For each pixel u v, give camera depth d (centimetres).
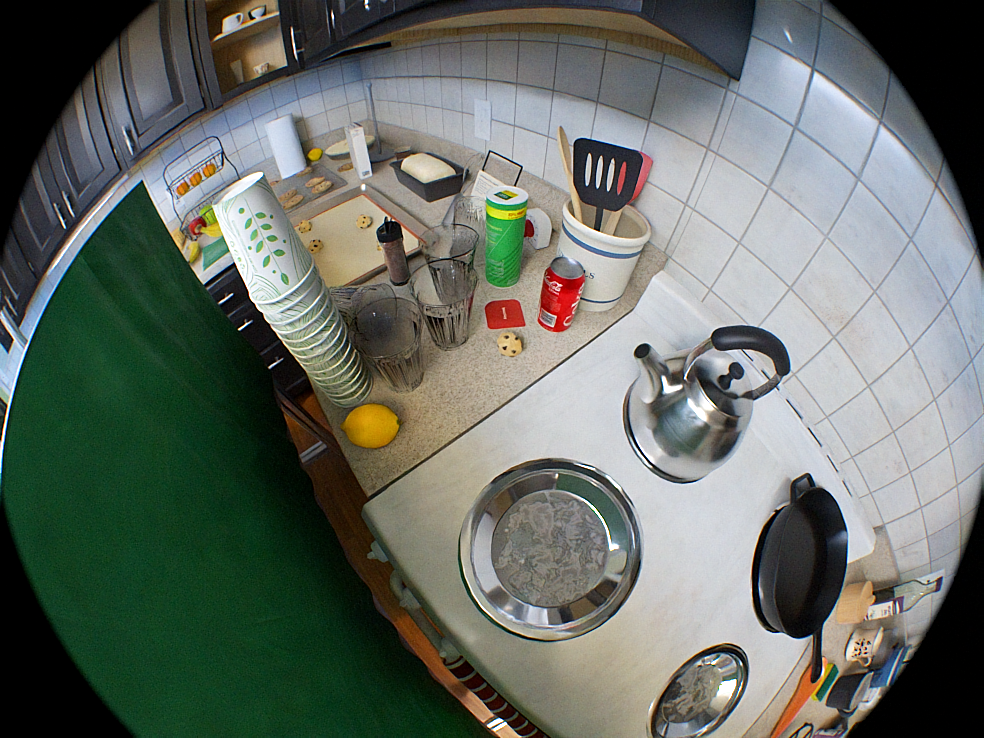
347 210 73.1
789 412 34.7
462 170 72.4
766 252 32.1
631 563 32.9
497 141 64.7
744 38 11.3
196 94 35.0
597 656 26.5
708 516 35.2
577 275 41.9
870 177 10.0
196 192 76.5
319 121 95.0
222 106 56.4
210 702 5.3
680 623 27.6
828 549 26.5
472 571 32.7
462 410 43.9
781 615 23.1
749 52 13.3
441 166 69.5
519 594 33.6
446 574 32.6
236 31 27.4
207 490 22.5
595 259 43.9
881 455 20.9
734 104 21.8
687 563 32.0
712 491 37.1
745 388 30.3
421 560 33.4
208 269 65.5
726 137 26.6
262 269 21.4
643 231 43.8
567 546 37.1
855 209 15.1
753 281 36.7
